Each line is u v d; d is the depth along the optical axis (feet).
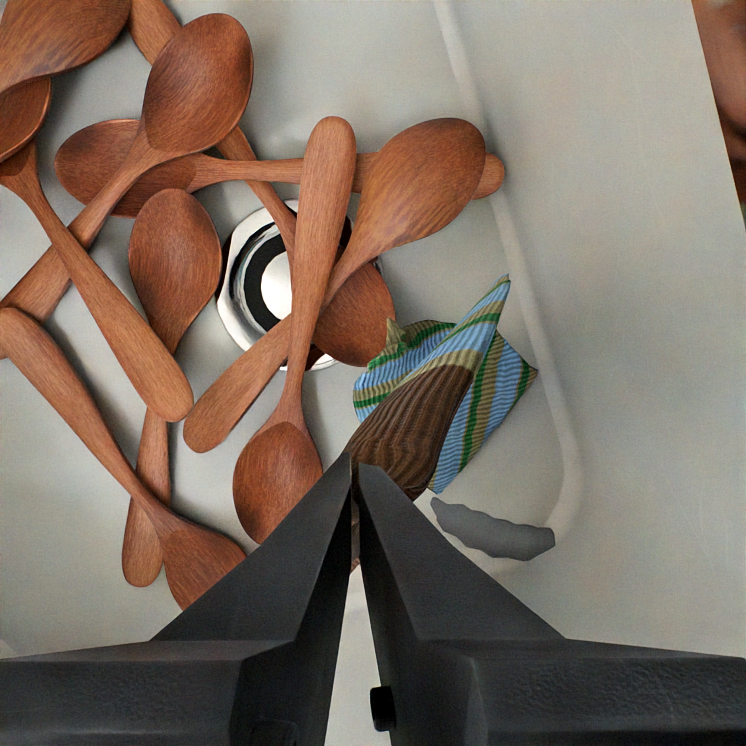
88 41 0.872
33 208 0.919
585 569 0.910
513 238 0.947
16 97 0.935
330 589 0.306
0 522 1.072
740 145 0.378
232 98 0.878
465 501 1.021
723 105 0.382
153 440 0.994
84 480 1.052
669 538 0.734
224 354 1.007
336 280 0.916
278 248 0.976
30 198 0.921
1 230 0.997
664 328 0.589
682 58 0.440
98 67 0.952
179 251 0.972
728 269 0.465
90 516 1.061
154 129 0.901
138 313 0.931
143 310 1.004
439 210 0.846
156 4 0.911
